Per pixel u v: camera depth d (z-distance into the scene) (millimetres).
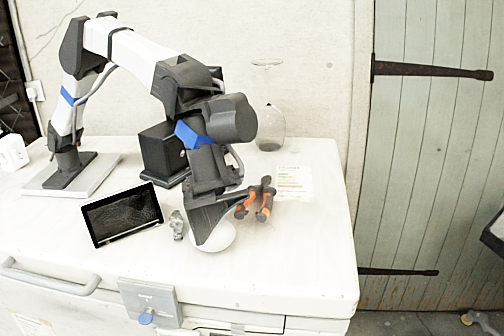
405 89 912
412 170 1024
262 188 748
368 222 1164
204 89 526
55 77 1232
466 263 1118
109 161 937
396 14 820
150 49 524
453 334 1151
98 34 560
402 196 1078
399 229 1140
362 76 922
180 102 496
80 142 1092
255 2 923
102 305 677
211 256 591
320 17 892
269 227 641
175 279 560
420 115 933
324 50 935
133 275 583
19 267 687
